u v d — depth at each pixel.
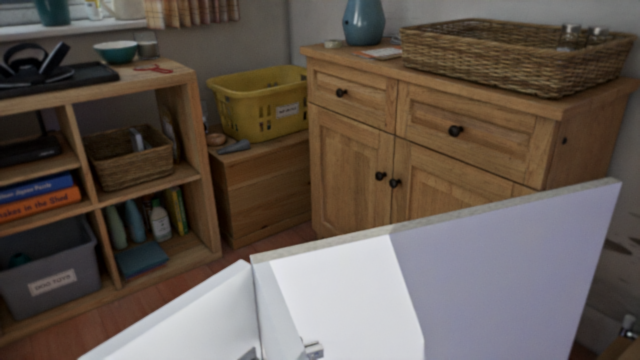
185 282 1.644
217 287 0.409
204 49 1.958
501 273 0.567
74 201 1.418
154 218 1.764
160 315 0.377
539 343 0.664
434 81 1.075
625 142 1.106
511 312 0.608
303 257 0.451
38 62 1.297
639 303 1.187
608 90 0.949
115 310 1.519
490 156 1.023
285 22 2.149
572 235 0.583
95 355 0.340
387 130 1.281
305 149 1.857
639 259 1.156
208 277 1.667
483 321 0.596
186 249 1.770
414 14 1.527
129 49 1.532
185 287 1.619
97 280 1.543
